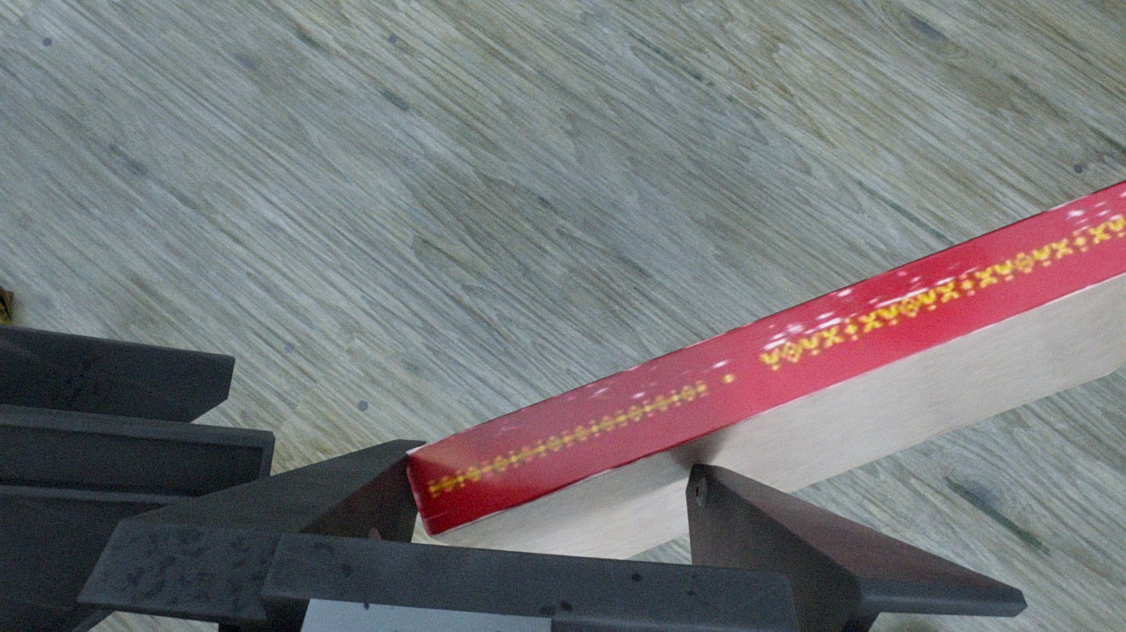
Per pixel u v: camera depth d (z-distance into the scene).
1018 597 0.086
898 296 0.156
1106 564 0.392
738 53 0.447
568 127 0.433
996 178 0.436
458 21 0.445
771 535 0.118
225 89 0.432
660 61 0.444
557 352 0.406
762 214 0.426
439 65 0.439
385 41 0.441
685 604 0.077
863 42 0.451
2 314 0.392
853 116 0.441
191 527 0.083
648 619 0.075
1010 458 0.402
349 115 0.431
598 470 0.153
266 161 0.423
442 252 0.415
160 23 0.439
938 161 0.437
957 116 0.443
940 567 0.095
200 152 0.423
